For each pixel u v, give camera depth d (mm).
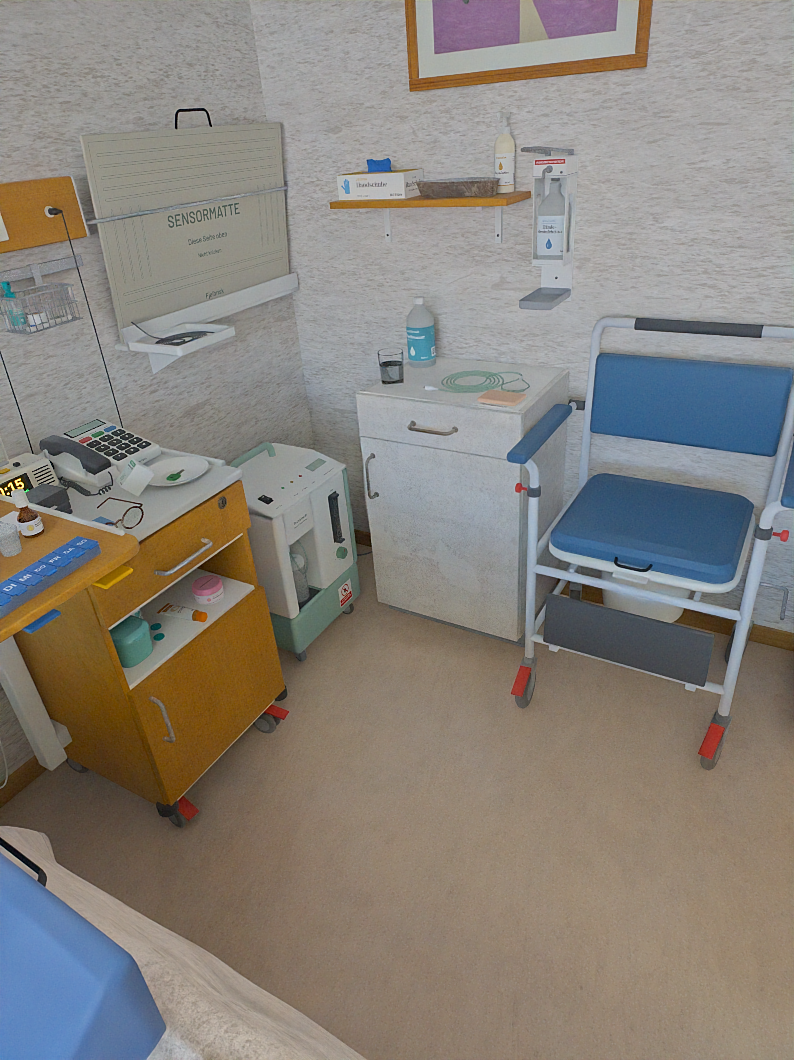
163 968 736
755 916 1426
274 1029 698
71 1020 589
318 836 1659
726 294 1740
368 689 2079
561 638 1797
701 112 1591
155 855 1647
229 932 1475
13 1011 609
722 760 1766
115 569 1159
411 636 2279
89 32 1609
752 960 1354
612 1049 1243
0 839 787
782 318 1704
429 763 1824
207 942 1460
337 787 1779
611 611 1696
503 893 1506
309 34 1952
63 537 1181
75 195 1601
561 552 1715
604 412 1905
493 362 2125
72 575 1074
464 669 2125
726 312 1759
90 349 1773
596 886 1504
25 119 1525
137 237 1770
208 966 786
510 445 1797
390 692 2062
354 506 2736
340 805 1731
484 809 1691
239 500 1594
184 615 1617
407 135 1948
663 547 1611
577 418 2095
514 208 1897
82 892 863
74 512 1450
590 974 1353
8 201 1475
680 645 1637
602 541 1657
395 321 2250
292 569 2074
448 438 1883
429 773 1796
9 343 1592
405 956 1407
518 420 1751
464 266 2046
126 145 1668
